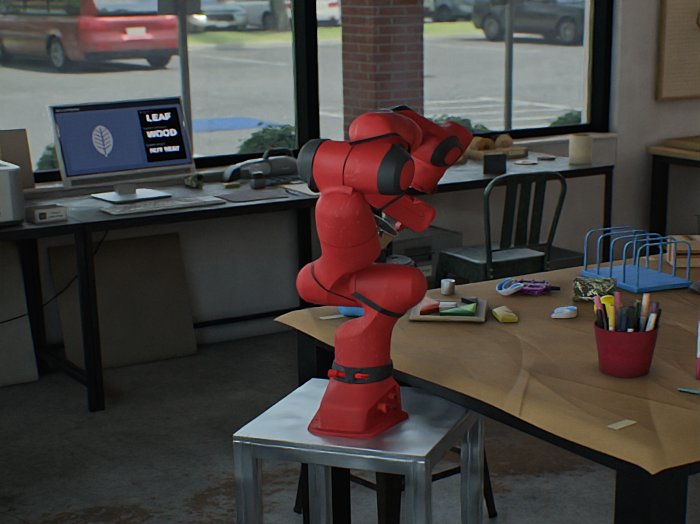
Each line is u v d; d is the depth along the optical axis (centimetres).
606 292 341.8
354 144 255.5
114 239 560.8
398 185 252.6
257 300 602.9
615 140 687.5
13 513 411.5
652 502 243.3
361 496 421.2
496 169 583.9
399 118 263.8
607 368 282.7
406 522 265.6
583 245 693.7
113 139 529.0
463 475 300.0
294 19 594.7
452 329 320.8
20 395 525.9
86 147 522.2
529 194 503.6
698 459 240.2
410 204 302.1
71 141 518.8
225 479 436.6
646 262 374.4
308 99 597.7
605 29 674.0
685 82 699.1
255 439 271.9
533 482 430.7
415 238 583.3
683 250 381.5
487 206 495.5
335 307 343.0
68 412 504.9
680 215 723.8
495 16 3135.9
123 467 448.3
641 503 245.0
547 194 673.3
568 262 614.7
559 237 684.1
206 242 582.9
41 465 451.1
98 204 521.4
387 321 274.2
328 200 254.6
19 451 464.6
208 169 582.2
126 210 498.9
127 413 502.9
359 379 275.8
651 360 283.4
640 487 244.4
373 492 424.2
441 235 589.1
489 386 277.2
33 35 2434.9
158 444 469.6
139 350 566.0
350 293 272.2
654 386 275.6
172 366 561.7
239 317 594.0
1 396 525.0
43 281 549.4
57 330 557.6
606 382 278.6
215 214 511.0
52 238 546.9
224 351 582.7
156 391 528.7
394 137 260.0
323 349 336.4
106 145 527.1
